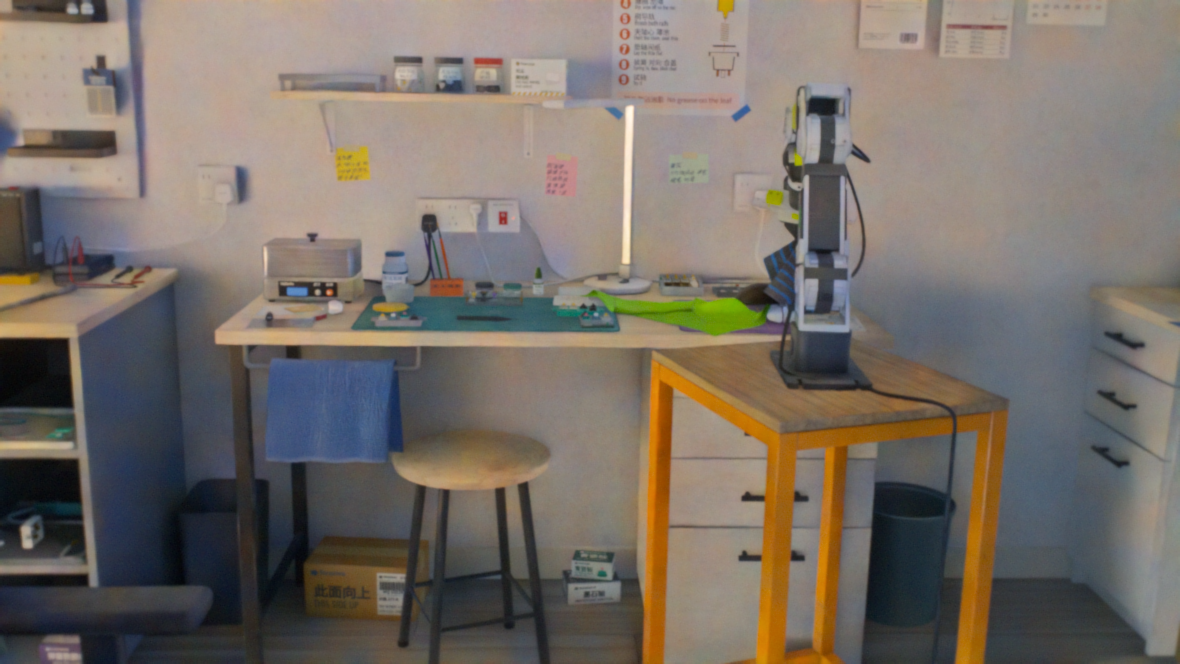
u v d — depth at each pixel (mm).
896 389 1744
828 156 1823
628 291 2496
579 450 2760
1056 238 2696
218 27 2512
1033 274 2712
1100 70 2614
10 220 2430
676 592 2253
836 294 1780
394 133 2578
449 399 2719
